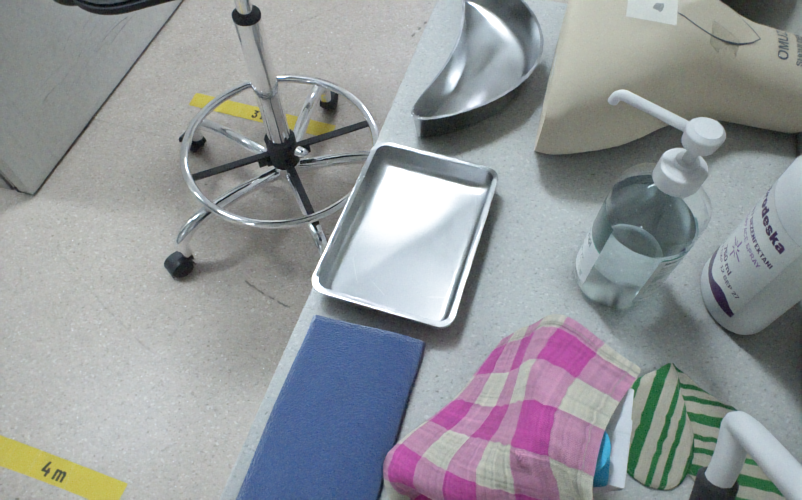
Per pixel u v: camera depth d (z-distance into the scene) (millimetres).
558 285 545
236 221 1264
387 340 503
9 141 1424
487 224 578
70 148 1628
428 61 692
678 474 460
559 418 334
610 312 532
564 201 593
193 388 1292
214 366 1317
